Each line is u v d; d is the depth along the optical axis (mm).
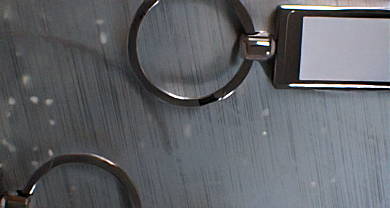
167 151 205
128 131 203
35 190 206
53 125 202
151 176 206
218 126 204
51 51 197
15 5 194
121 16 196
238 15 192
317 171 208
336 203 210
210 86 201
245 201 209
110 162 199
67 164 205
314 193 209
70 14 195
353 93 203
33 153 204
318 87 197
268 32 194
